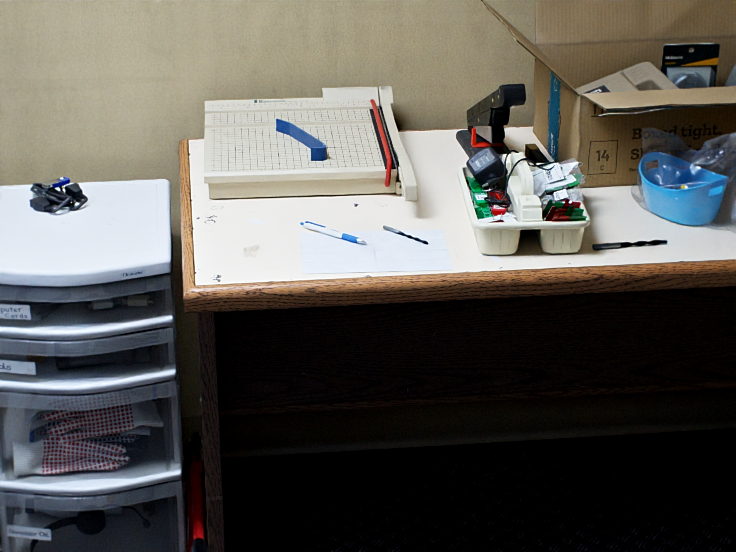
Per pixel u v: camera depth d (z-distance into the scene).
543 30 3.150
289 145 2.994
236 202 2.880
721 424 3.661
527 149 3.080
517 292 2.607
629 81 3.115
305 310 2.948
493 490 3.422
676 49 3.151
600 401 3.607
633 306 3.022
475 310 2.988
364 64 3.241
